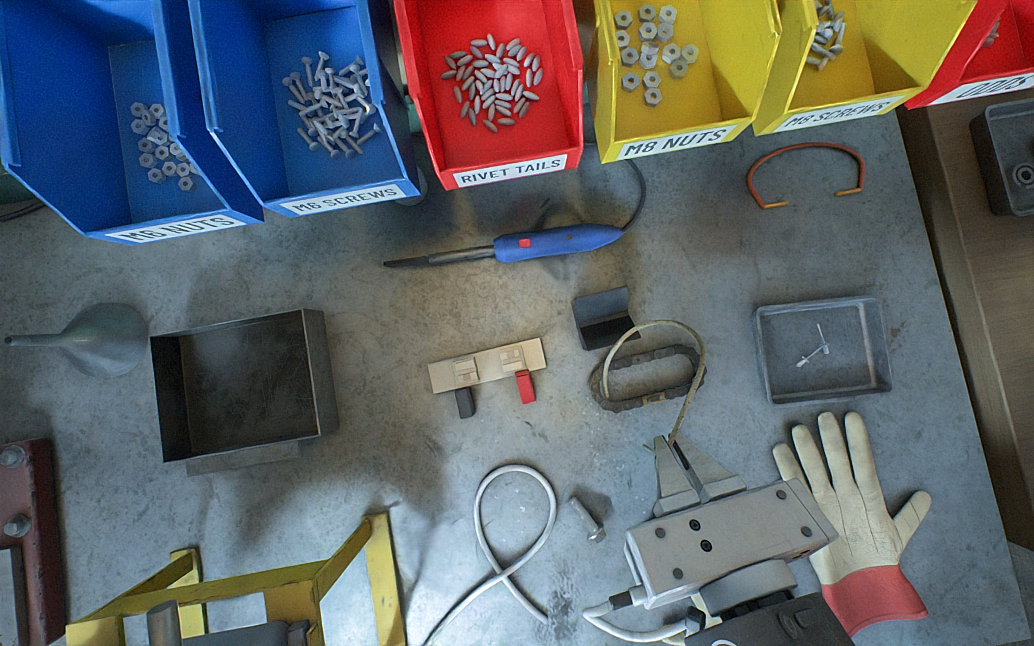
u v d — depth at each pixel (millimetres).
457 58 308
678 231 488
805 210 490
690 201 491
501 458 469
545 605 457
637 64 311
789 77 263
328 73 302
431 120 277
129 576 460
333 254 487
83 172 275
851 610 448
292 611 338
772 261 486
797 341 477
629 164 487
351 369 477
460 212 491
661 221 489
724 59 293
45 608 439
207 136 259
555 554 461
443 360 470
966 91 292
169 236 297
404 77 443
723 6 283
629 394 474
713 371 476
